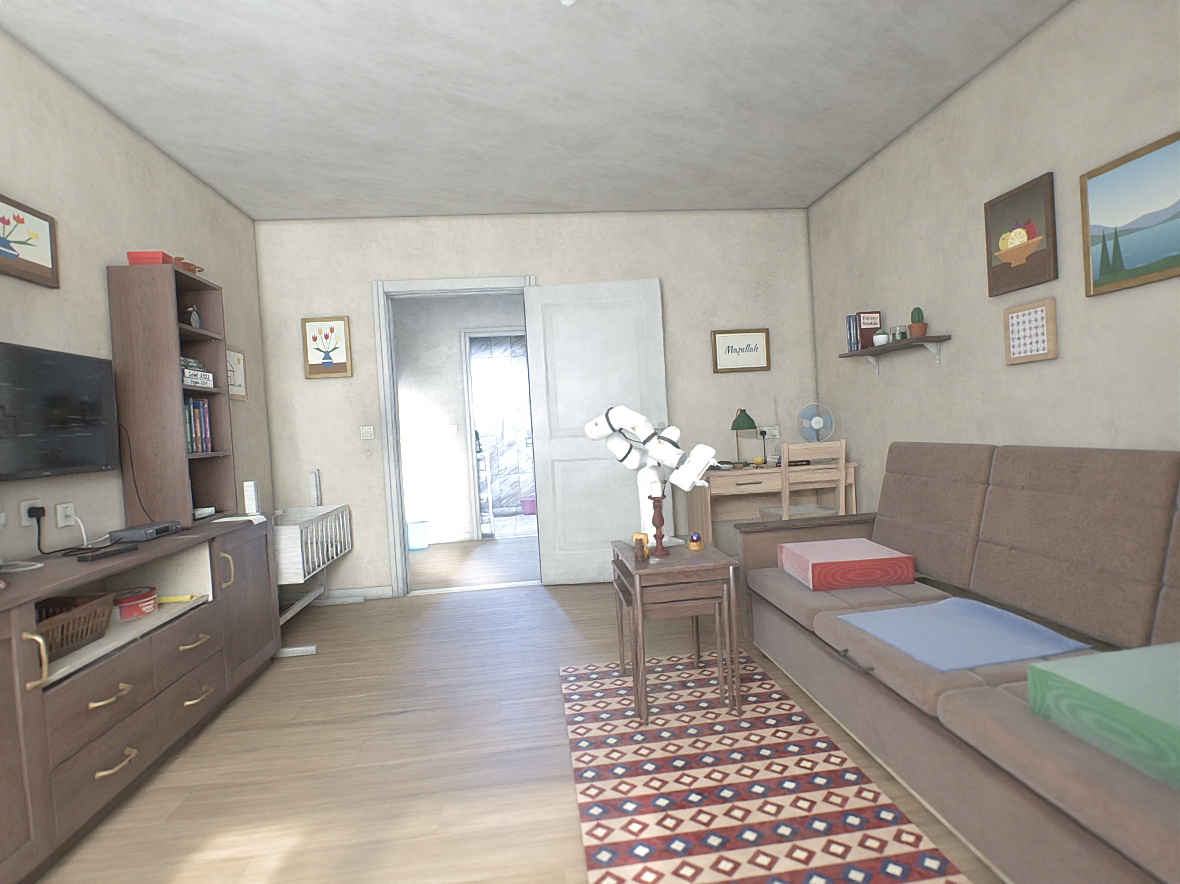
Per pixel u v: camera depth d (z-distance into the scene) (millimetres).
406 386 5902
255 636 2706
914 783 1571
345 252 3979
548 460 4075
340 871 1492
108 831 1693
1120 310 2095
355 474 4010
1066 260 2293
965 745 1342
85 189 2359
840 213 3885
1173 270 1890
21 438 1870
